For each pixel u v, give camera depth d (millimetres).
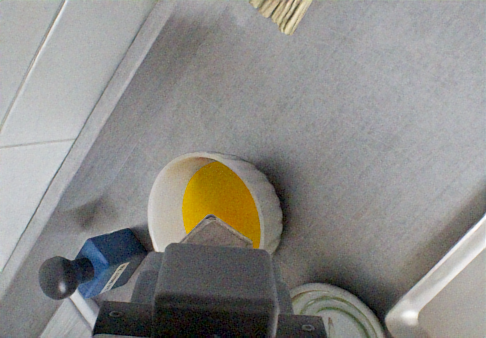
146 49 464
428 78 413
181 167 479
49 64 433
